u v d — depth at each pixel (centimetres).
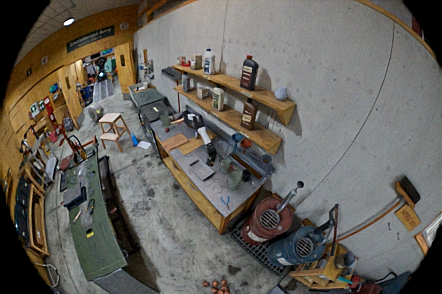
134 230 142.1
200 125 133.7
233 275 118.8
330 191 85.1
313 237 90.8
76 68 348.3
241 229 152.8
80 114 297.9
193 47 131.9
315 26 48.4
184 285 101.8
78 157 149.0
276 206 115.5
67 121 156.3
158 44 193.0
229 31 91.3
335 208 74.8
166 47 176.1
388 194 44.7
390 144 40.8
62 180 112.7
